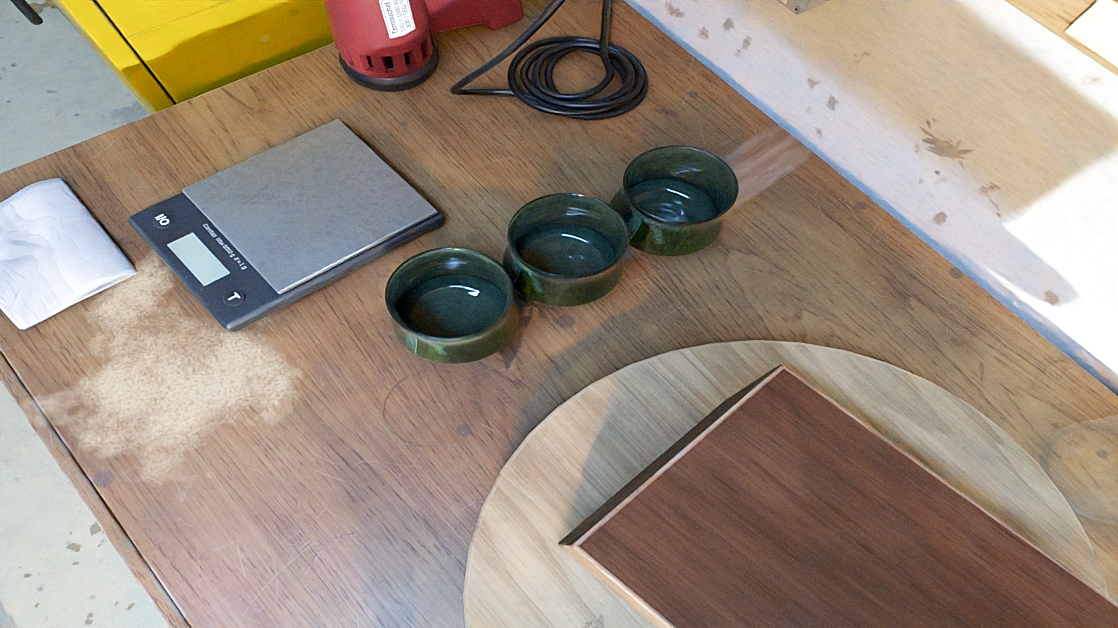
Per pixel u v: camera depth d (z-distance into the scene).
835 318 0.626
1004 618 0.356
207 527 0.527
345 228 0.602
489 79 0.713
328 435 0.560
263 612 0.506
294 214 0.605
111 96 1.695
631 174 0.593
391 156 0.669
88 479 0.539
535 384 0.586
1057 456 0.586
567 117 0.699
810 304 0.630
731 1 0.679
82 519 1.309
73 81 1.707
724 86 0.726
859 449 0.387
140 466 0.542
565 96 0.692
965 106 0.562
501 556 0.466
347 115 0.686
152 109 0.752
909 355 0.615
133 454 0.546
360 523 0.534
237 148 0.663
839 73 0.637
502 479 0.486
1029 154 0.547
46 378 0.566
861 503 0.375
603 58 0.706
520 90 0.694
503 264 0.601
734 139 0.700
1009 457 0.512
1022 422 0.596
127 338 0.583
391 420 0.567
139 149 0.657
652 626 0.453
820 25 0.617
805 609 0.352
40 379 0.565
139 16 0.648
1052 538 0.490
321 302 0.605
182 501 0.534
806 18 0.624
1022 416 0.598
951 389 0.605
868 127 0.653
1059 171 0.537
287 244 0.593
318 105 0.689
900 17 0.553
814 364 0.533
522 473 0.488
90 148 0.655
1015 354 0.621
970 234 0.645
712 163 0.598
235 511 0.533
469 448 0.562
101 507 0.529
